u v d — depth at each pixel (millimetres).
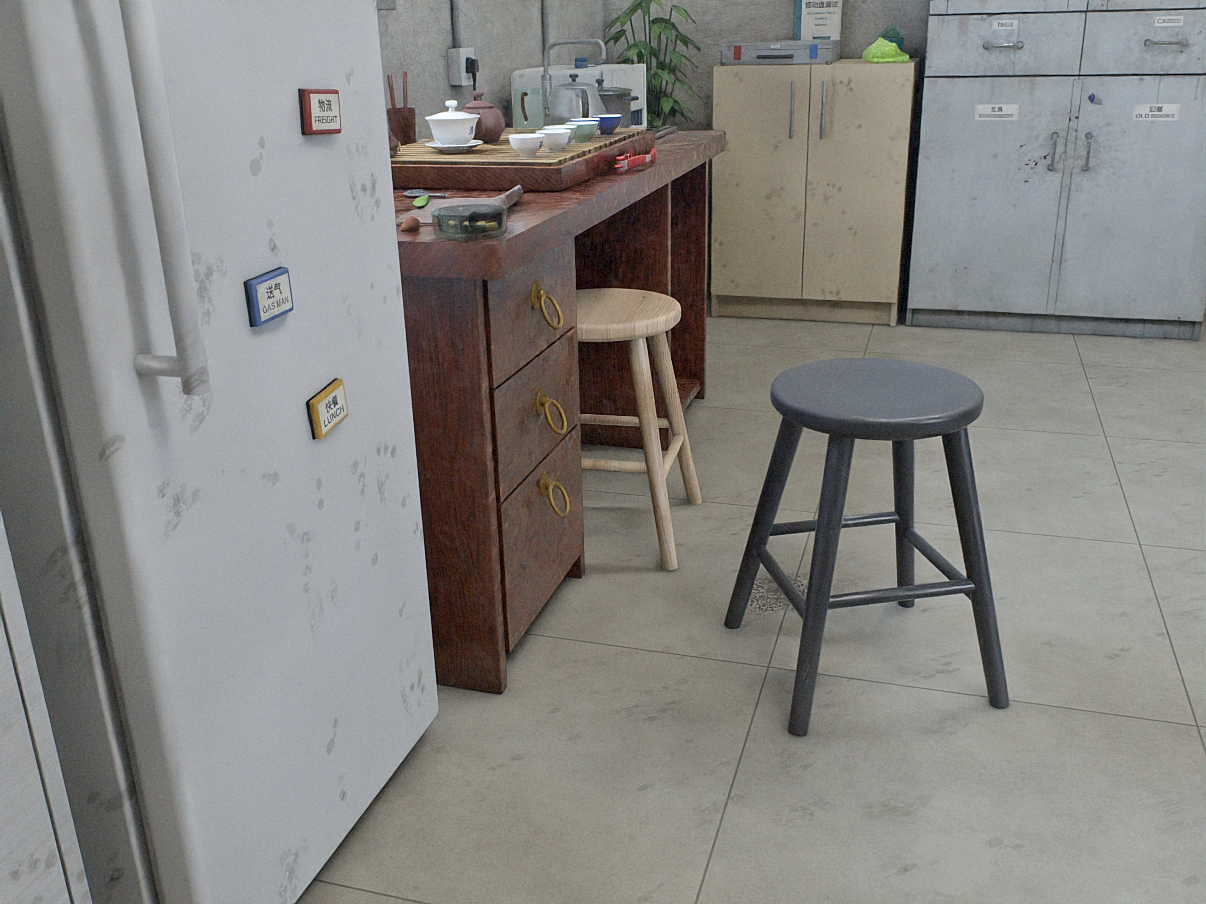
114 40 861
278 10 1061
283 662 1166
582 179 1923
